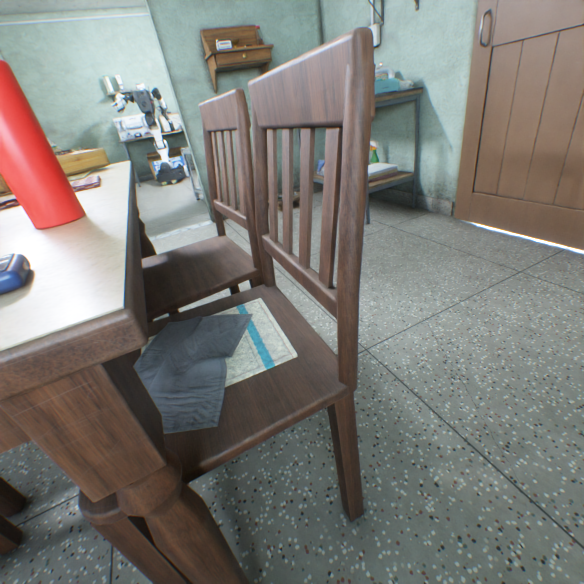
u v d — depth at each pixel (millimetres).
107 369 214
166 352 620
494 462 765
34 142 325
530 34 1391
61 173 354
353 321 429
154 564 474
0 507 814
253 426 449
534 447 780
